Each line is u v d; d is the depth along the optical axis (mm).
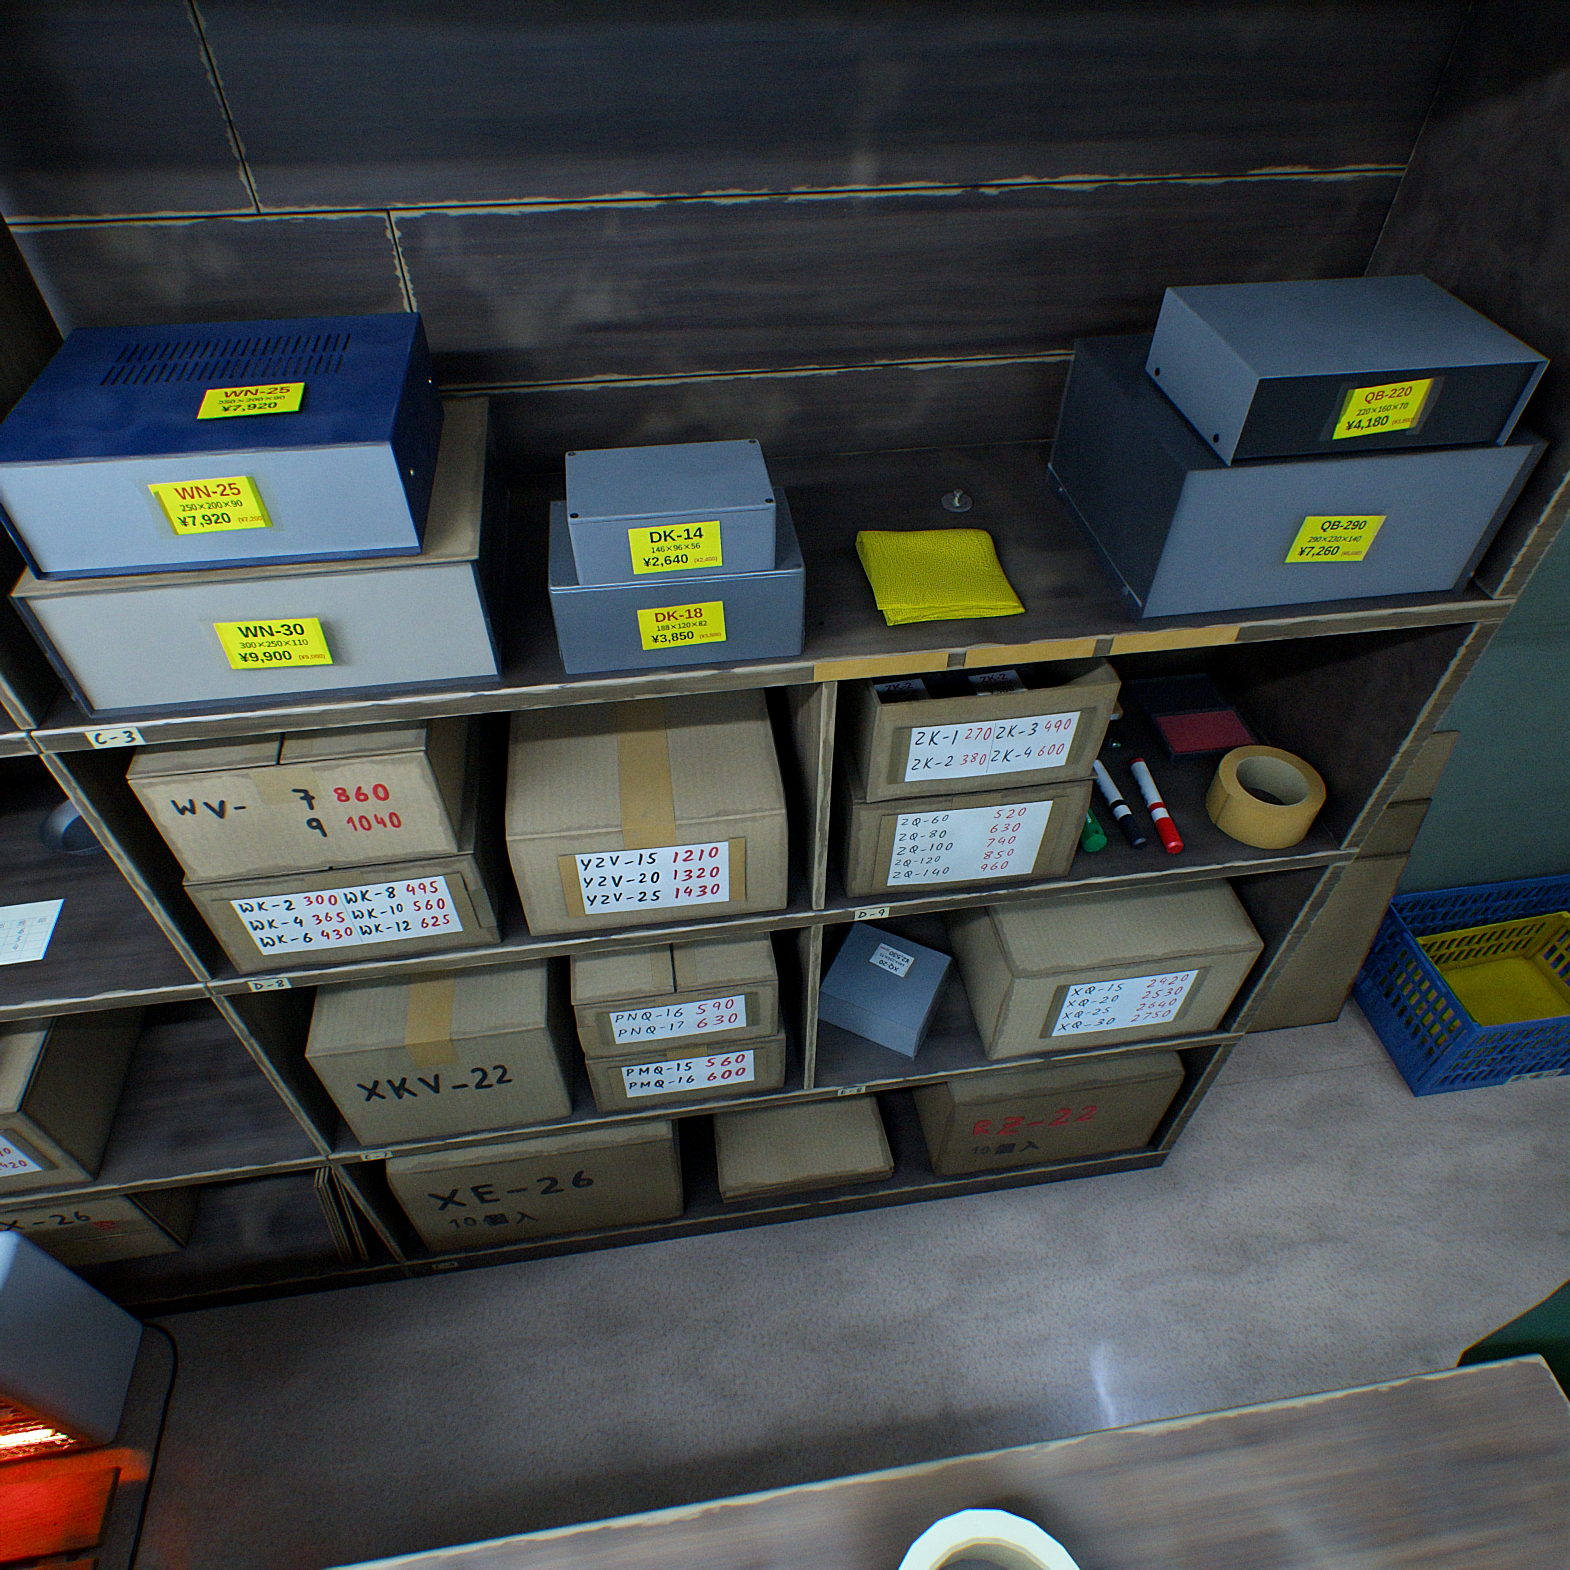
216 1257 1548
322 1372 1498
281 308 888
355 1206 1441
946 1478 571
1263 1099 1804
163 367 729
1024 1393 1488
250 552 711
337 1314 1552
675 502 734
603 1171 1441
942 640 852
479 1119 1285
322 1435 1444
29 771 1199
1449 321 784
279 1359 1509
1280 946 1268
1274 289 824
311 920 967
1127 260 967
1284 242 977
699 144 847
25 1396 1257
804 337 973
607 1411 1467
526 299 913
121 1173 1266
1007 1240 1635
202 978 1004
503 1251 1564
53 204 810
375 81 785
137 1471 1413
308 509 695
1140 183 920
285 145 806
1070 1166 1659
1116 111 876
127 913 1064
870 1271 1601
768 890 1047
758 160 862
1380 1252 1628
